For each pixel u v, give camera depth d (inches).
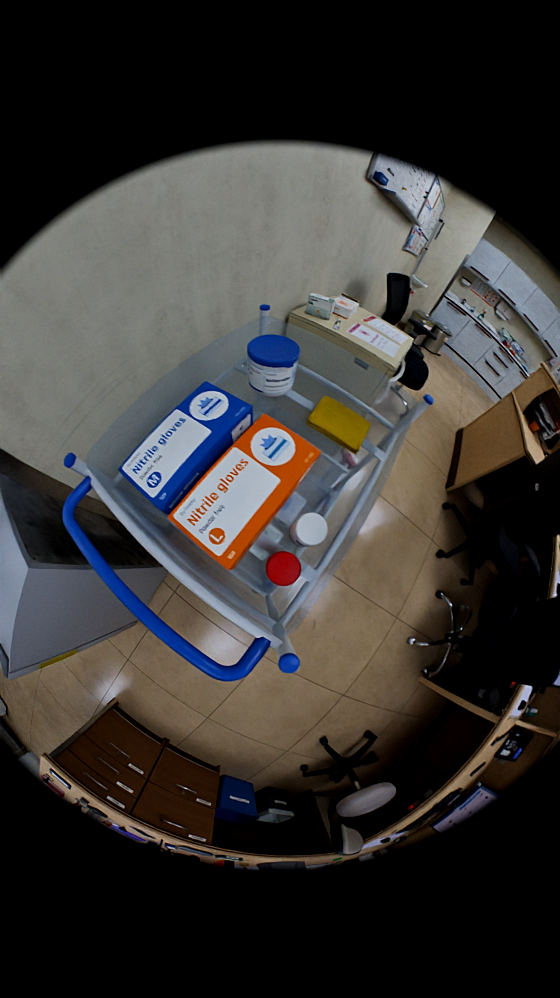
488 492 54.43
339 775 23.94
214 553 10.74
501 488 48.08
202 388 13.40
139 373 14.21
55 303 3.54
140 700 30.00
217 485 11.69
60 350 6.37
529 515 21.58
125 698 29.24
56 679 24.70
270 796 19.88
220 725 31.16
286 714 33.82
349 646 39.79
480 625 26.77
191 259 8.45
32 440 8.04
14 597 6.92
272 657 37.77
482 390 79.32
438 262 33.87
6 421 5.13
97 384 11.13
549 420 21.51
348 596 42.82
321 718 33.95
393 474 52.06
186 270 9.18
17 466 7.45
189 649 8.07
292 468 12.45
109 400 13.24
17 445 6.85
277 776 26.25
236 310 17.45
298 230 10.67
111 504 9.87
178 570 9.56
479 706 18.28
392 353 23.75
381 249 22.16
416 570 45.95
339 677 37.52
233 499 11.59
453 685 37.22
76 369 8.55
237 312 17.82
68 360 7.47
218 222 6.10
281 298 20.79
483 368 69.31
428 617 42.98
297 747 30.63
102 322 7.72
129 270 5.87
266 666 37.07
